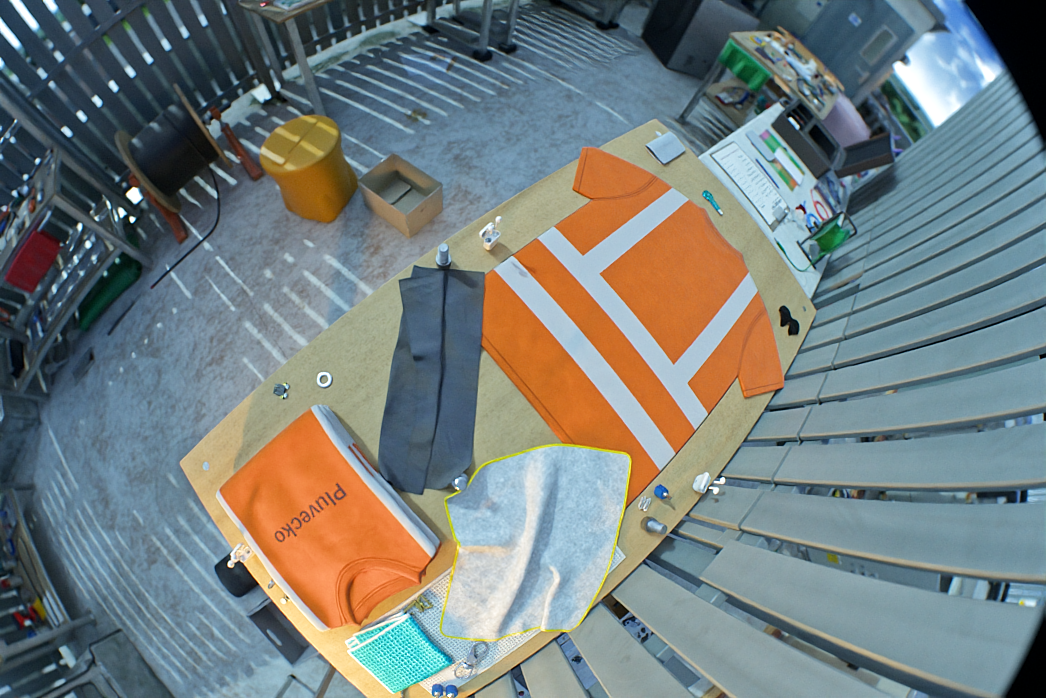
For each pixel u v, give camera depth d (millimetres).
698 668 317
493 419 661
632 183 751
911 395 275
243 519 558
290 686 1232
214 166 1641
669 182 765
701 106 1855
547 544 621
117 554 1283
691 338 693
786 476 476
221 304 1507
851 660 166
